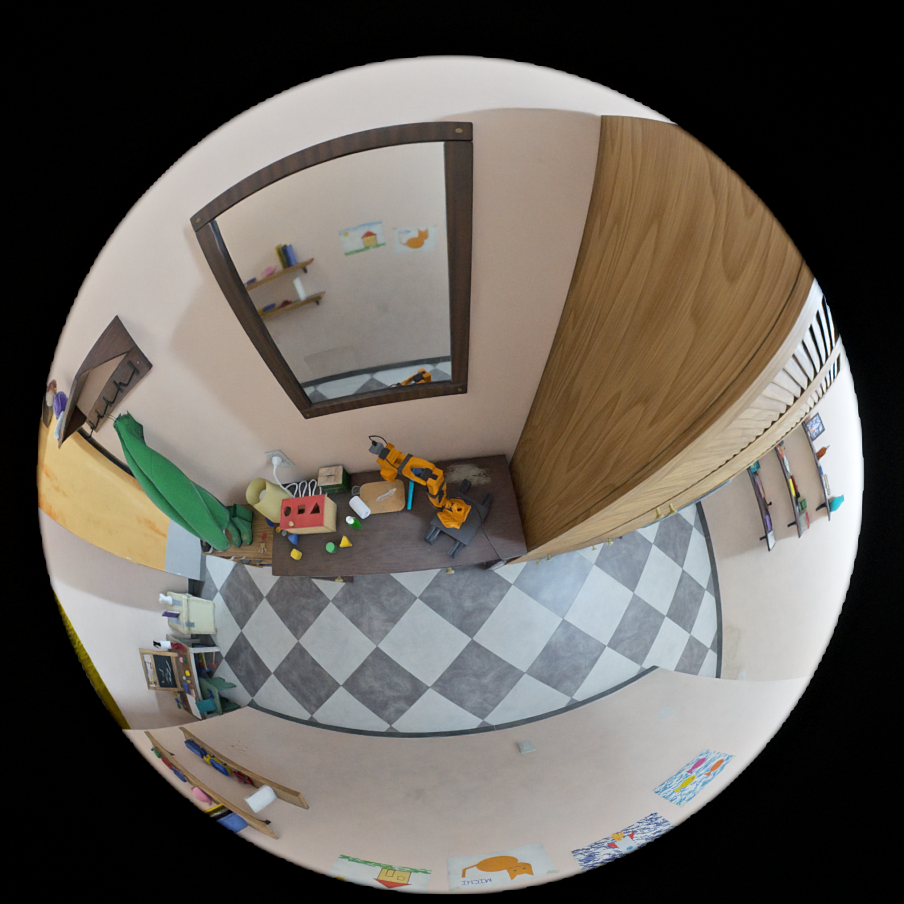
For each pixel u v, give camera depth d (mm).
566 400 537
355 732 1048
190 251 150
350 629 1423
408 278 365
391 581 1562
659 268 175
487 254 342
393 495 951
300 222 217
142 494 924
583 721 892
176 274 167
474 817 324
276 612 1439
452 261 336
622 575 1503
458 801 439
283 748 651
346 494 960
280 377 490
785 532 599
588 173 163
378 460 691
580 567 1555
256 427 650
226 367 428
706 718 319
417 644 1391
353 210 228
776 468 722
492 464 998
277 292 318
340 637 1396
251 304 316
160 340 261
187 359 351
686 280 144
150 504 1004
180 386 403
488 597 1509
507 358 585
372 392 620
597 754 546
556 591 1500
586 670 1245
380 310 417
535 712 1147
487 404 743
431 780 606
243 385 495
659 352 237
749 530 1001
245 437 677
